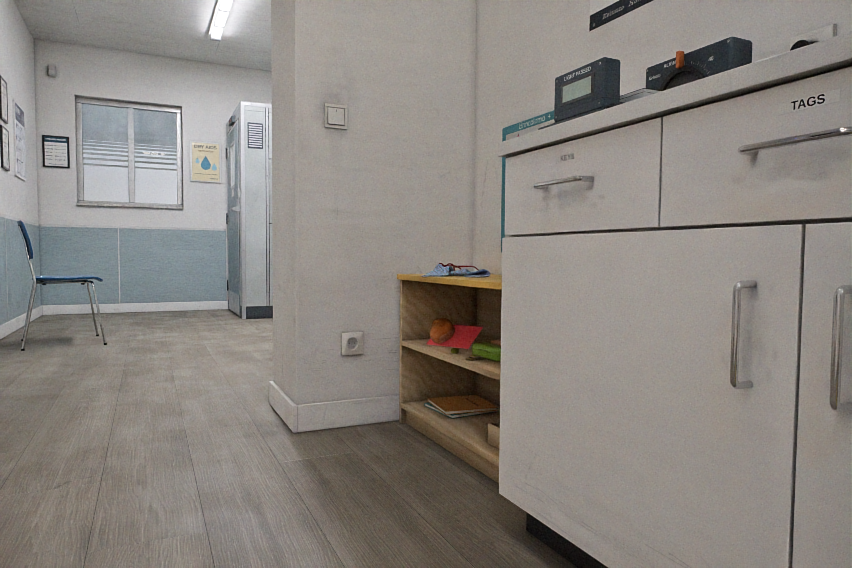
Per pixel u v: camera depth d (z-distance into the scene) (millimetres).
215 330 4780
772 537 730
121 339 4241
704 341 815
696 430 829
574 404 1066
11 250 4638
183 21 5298
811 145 680
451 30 2240
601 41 1658
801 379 694
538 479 1169
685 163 839
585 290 1035
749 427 756
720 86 774
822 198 670
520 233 1212
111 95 6040
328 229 2075
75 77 5898
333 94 2059
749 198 751
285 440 1963
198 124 6404
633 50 1550
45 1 4898
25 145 5180
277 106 2276
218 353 3673
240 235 5669
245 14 5134
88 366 3221
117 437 1982
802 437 694
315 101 2033
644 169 908
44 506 1438
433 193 2241
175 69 6281
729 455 782
